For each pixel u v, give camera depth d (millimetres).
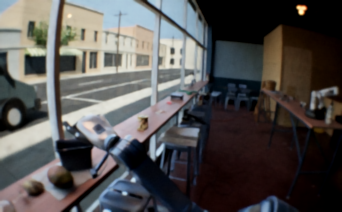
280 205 212
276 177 2471
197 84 4976
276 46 5488
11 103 3392
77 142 915
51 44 877
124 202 1054
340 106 3578
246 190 2246
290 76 4882
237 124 5194
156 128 1576
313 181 2150
